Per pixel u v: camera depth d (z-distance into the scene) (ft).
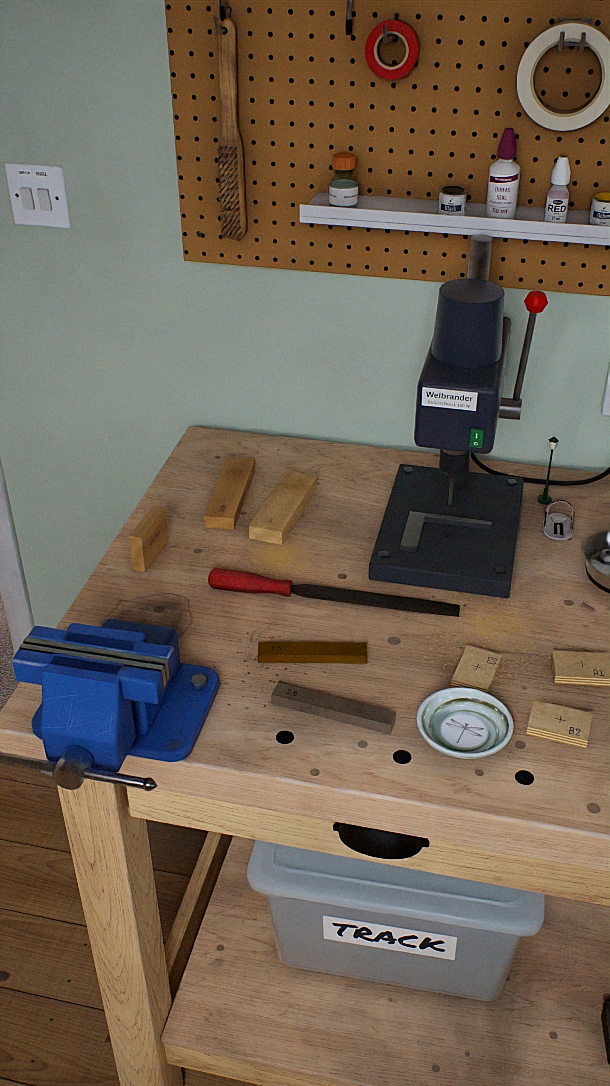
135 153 4.598
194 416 5.316
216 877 5.884
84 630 3.288
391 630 3.917
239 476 4.693
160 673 3.132
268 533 4.353
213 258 4.726
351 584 4.146
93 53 4.392
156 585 4.143
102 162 4.656
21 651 3.208
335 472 4.831
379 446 5.171
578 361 4.686
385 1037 4.852
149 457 5.527
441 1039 4.844
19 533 6.048
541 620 3.963
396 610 4.013
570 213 4.210
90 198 4.767
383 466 4.873
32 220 4.872
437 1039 4.844
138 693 3.133
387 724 3.460
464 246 4.437
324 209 4.153
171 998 5.264
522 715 3.554
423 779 3.324
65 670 3.138
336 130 4.282
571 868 3.530
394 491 4.547
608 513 4.551
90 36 4.355
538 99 3.940
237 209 4.465
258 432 5.284
